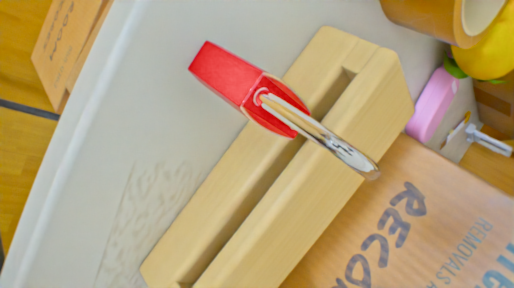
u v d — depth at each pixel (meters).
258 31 0.154
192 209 0.178
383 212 0.258
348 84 0.171
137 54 0.125
